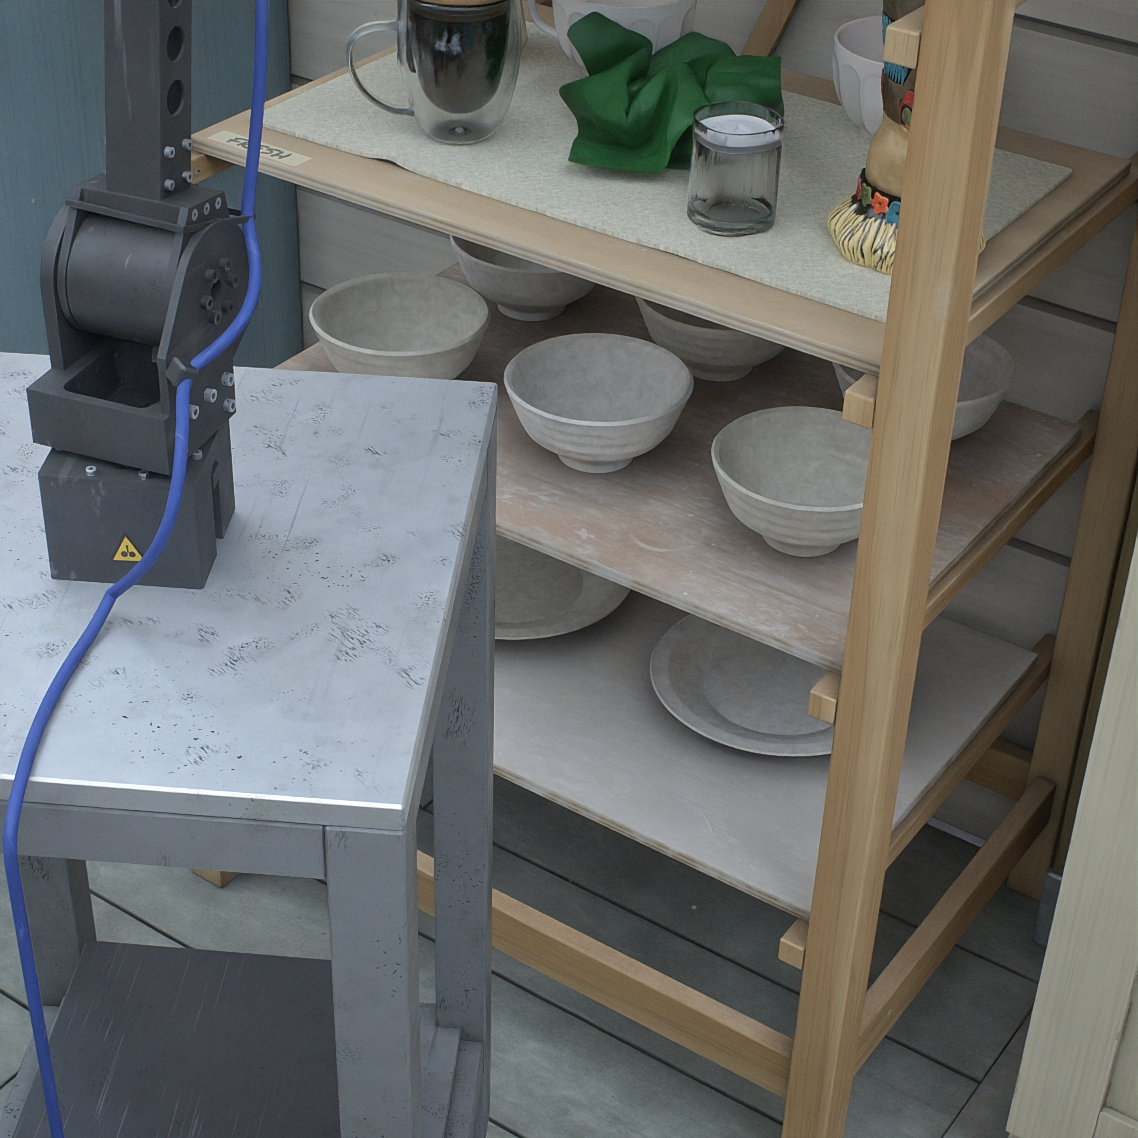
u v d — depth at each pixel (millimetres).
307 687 1050
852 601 1401
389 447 1246
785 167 1567
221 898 2015
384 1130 1104
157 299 1054
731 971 1953
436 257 2175
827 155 1597
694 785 1724
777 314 1384
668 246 1456
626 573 1553
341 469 1223
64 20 1882
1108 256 1732
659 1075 1844
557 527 1602
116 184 1058
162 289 1052
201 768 995
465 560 1208
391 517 1182
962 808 2102
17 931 988
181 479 1035
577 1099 1819
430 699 1057
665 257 1451
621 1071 1847
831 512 1504
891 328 1283
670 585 1541
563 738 1770
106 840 1006
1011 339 1822
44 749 1003
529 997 1919
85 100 1939
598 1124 1796
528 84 1690
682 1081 1839
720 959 1966
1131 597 1388
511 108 1654
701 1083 1844
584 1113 1806
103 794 987
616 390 1720
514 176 1551
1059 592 1915
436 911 1523
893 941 1992
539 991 1925
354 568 1139
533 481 1656
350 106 1656
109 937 1966
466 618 1373
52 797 990
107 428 1077
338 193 1544
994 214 1520
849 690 1439
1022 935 2003
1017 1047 1882
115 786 984
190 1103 1391
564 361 1712
